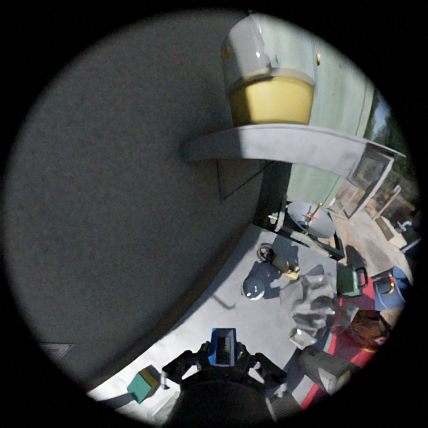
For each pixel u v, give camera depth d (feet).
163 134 0.295
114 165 0.216
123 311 0.376
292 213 1.522
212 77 0.245
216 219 0.967
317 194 1.605
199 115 0.359
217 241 1.237
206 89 0.283
